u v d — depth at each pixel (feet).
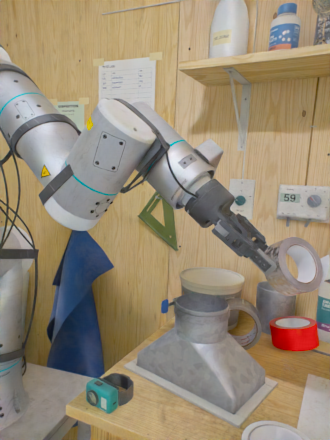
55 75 4.395
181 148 1.993
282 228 3.431
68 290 4.043
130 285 4.273
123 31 3.931
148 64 3.842
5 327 2.668
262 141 3.422
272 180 3.421
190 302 2.604
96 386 2.145
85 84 4.222
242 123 3.471
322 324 3.093
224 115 3.552
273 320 3.075
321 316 3.094
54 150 2.019
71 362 4.526
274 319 3.099
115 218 4.258
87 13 4.100
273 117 3.357
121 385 2.344
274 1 3.257
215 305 2.576
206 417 2.111
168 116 3.812
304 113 3.242
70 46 4.251
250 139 3.468
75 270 4.062
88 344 4.455
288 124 3.308
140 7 3.793
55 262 4.751
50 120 2.048
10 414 2.763
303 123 3.254
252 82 3.364
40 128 2.025
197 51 3.601
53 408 2.918
